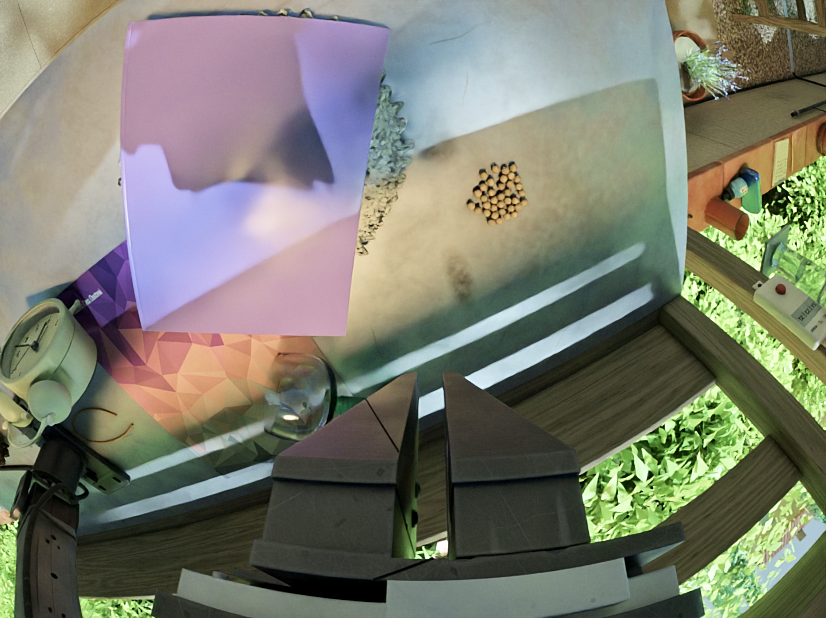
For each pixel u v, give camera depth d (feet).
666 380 1.286
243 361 1.099
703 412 2.863
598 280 1.266
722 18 3.116
